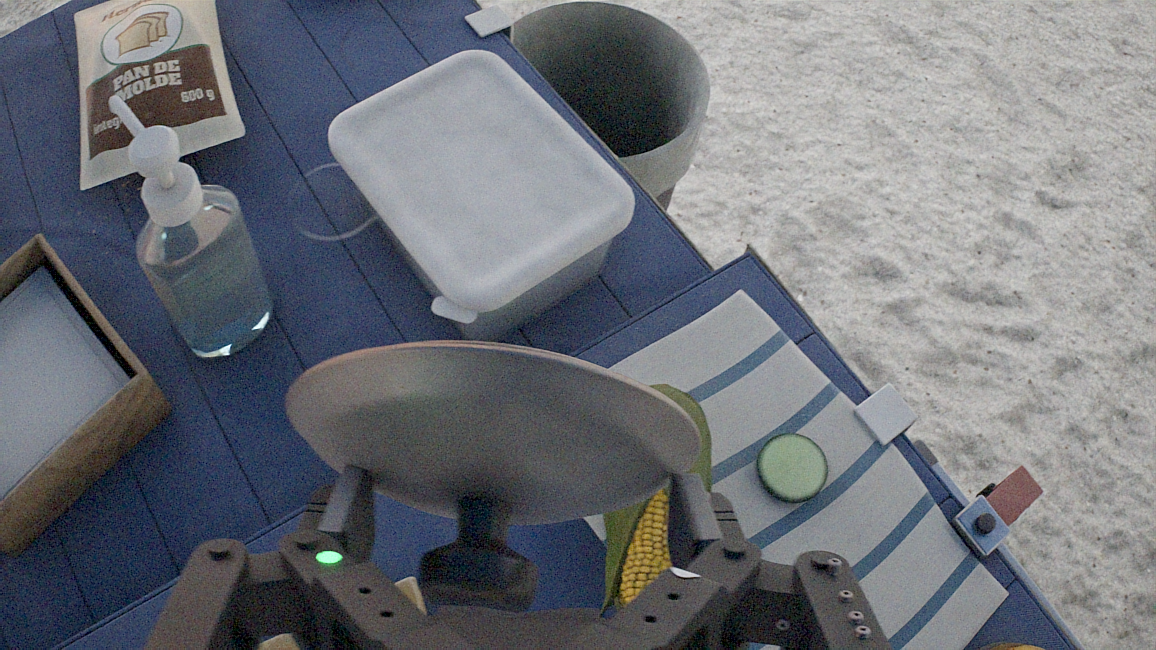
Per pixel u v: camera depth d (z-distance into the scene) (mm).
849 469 588
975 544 561
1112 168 2060
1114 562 1546
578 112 1540
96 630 484
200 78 724
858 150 1979
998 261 1869
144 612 495
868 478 586
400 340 672
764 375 616
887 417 606
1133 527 1585
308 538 190
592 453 215
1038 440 1664
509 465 213
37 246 620
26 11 2007
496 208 636
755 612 194
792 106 2024
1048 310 1820
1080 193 2001
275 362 653
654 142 1513
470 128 670
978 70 2170
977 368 1731
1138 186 2043
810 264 1813
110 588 554
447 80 692
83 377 586
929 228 1892
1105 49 2303
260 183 731
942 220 1907
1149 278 1899
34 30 806
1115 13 2406
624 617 164
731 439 592
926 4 2278
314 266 696
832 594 182
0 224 687
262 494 603
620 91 1485
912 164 1978
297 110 773
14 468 546
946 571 557
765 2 2198
